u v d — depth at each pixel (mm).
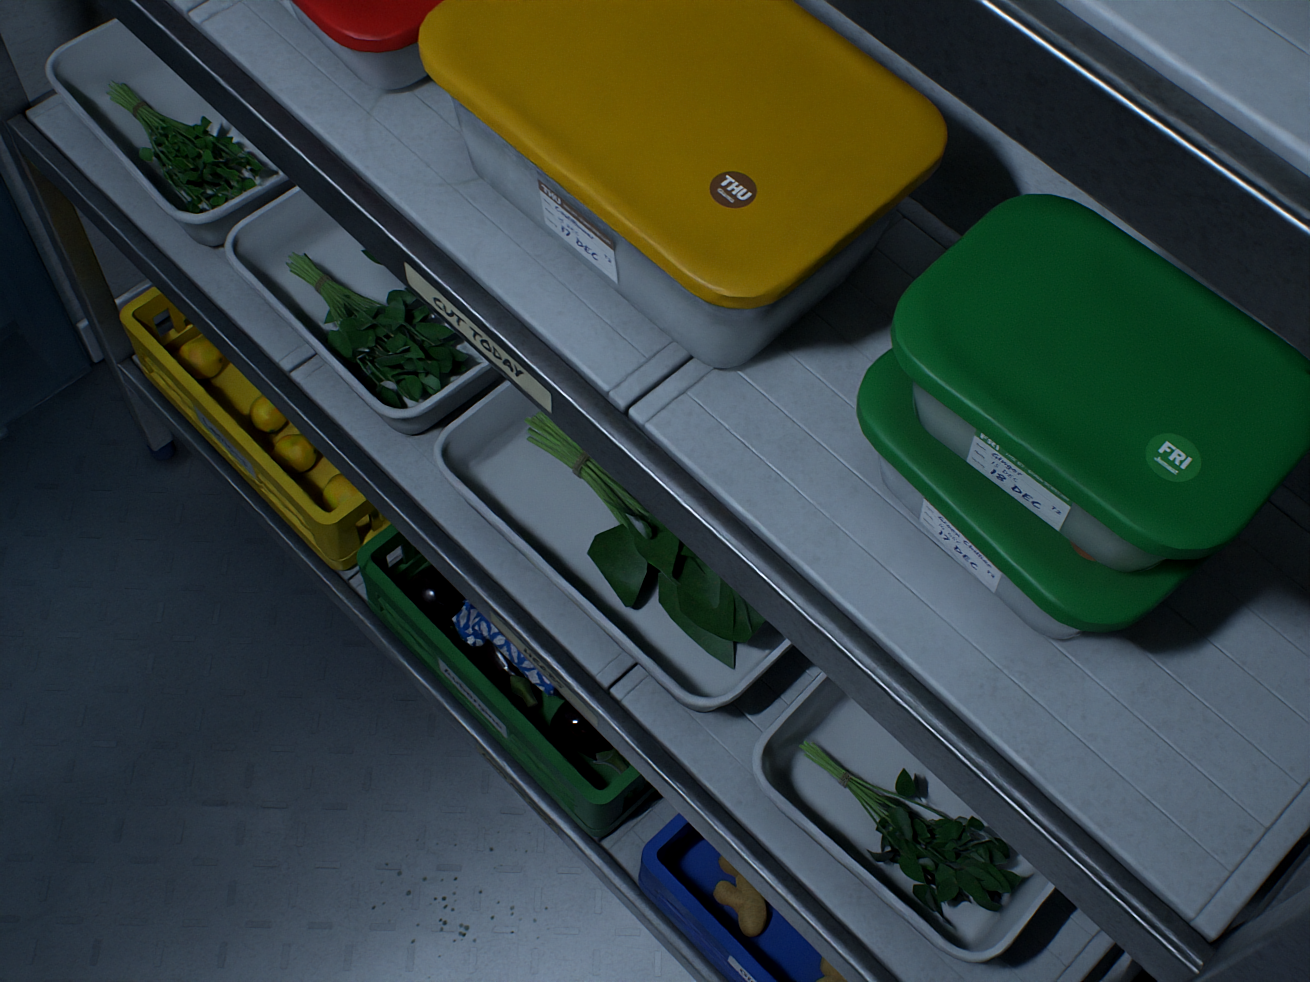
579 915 1789
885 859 1150
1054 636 794
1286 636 817
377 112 957
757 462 849
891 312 906
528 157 818
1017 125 467
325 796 1840
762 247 787
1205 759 779
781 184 808
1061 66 439
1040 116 457
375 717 1892
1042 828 760
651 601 1263
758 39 859
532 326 888
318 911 1773
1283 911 663
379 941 1760
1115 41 444
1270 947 657
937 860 1147
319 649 1932
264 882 1785
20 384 2095
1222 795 770
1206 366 707
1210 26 440
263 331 1373
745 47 856
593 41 851
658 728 1212
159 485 2032
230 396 1813
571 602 1261
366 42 891
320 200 963
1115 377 701
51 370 2109
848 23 963
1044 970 1138
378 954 1753
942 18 462
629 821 1603
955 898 1145
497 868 1810
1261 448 687
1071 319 716
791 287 784
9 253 1845
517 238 915
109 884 1772
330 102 958
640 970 1763
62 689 1884
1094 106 439
